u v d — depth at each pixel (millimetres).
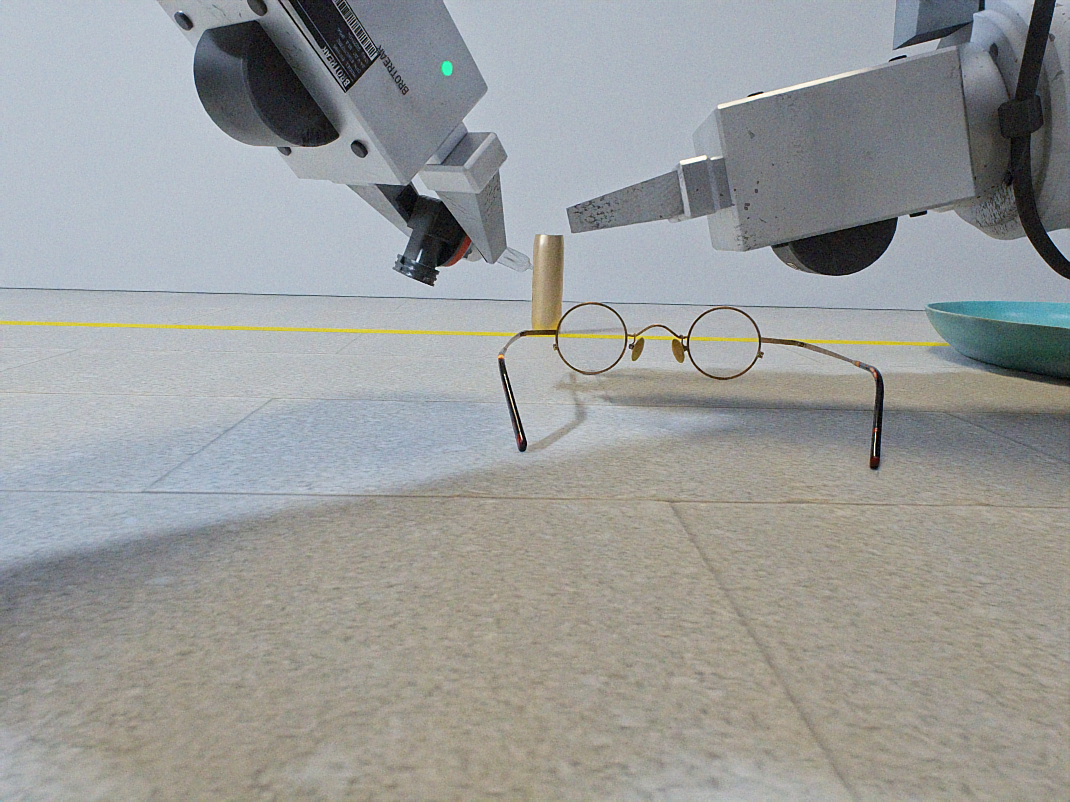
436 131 259
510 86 766
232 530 177
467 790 96
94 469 217
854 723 112
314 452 240
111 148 765
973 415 319
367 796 95
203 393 320
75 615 136
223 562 160
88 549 164
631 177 789
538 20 754
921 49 772
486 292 809
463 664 124
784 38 766
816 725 111
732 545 176
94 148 764
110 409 288
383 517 187
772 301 822
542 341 506
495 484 214
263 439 253
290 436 258
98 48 745
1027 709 116
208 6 231
